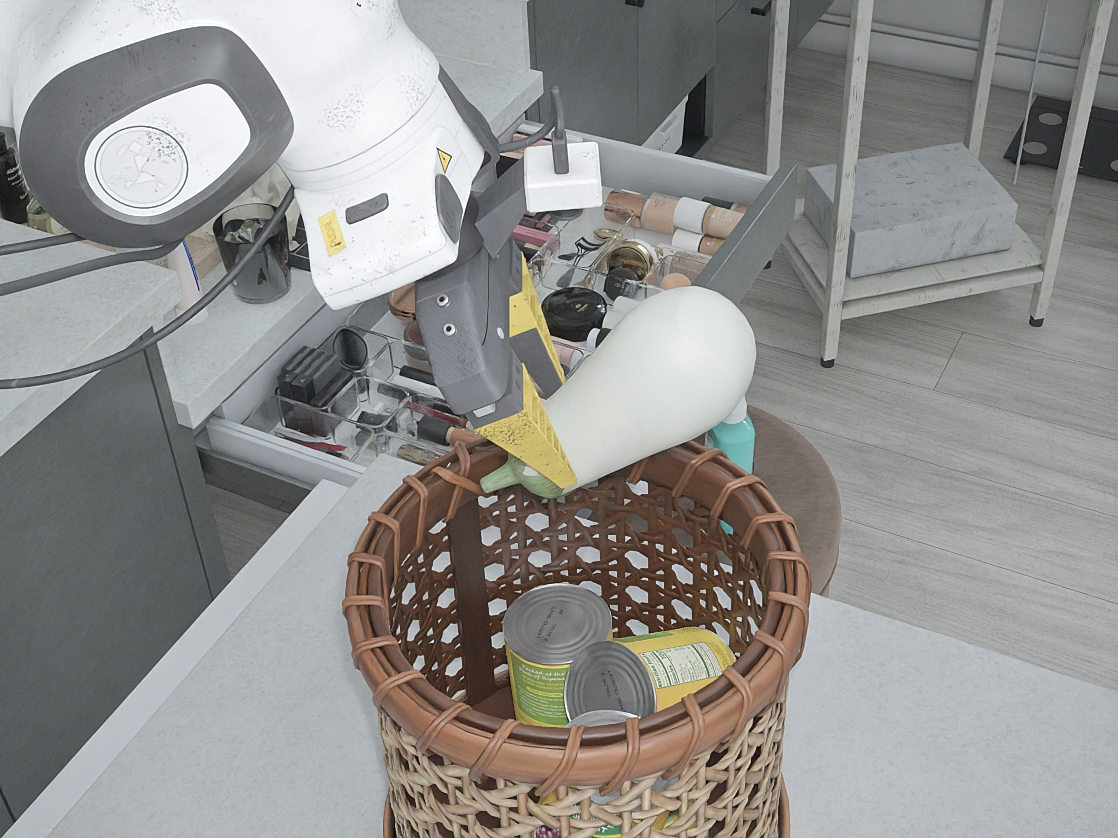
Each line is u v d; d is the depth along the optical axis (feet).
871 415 8.918
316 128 2.164
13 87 2.225
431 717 2.667
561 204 2.350
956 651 3.882
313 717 3.796
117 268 5.064
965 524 8.205
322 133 2.171
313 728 3.770
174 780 3.666
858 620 3.973
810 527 6.176
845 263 8.766
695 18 8.807
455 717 2.677
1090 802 3.523
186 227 2.150
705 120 9.604
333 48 2.091
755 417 6.709
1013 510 8.273
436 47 7.212
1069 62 11.476
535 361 2.752
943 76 11.997
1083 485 8.402
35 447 4.751
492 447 3.205
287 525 4.339
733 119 9.913
